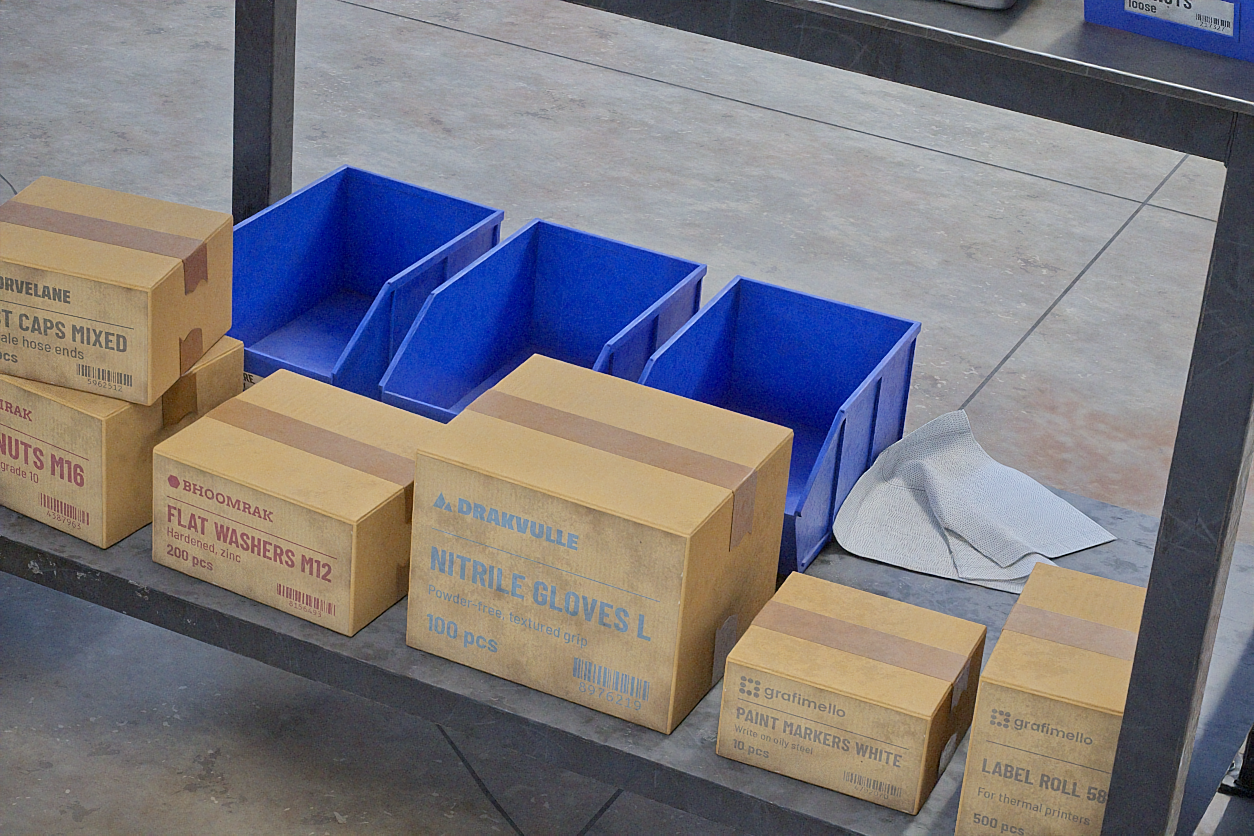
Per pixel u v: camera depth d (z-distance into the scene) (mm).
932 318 3806
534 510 2410
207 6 4632
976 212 4134
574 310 3032
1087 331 3809
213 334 2704
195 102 4268
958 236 4053
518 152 4197
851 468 2767
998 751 2291
